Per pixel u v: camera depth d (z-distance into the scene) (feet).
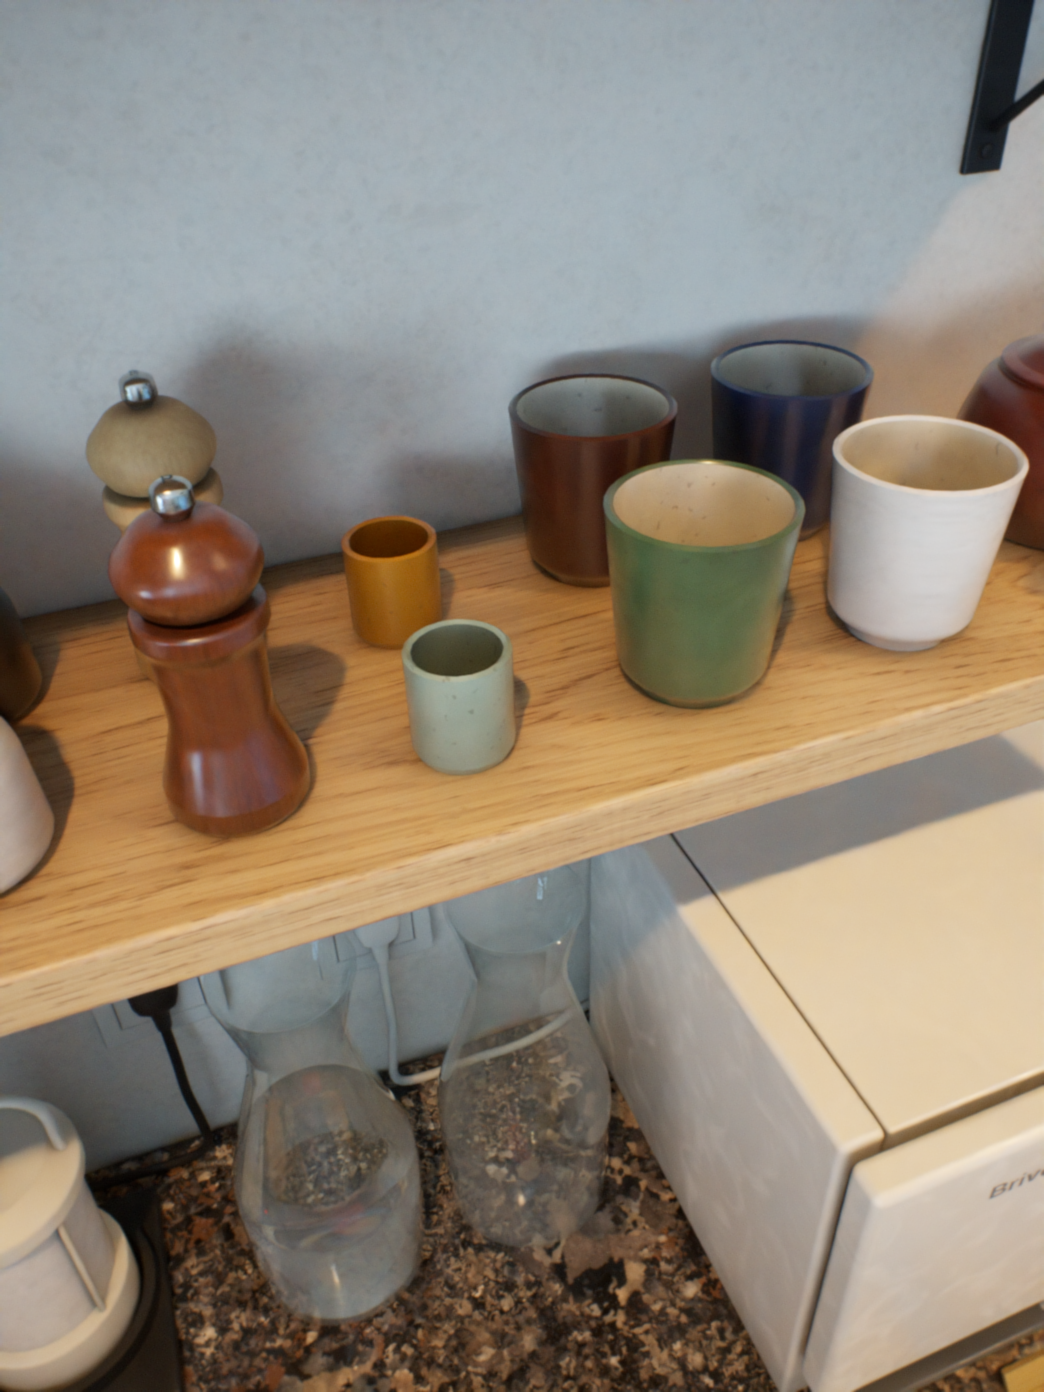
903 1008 1.651
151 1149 2.367
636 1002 2.140
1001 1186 1.529
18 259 1.378
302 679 1.476
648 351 1.763
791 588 1.621
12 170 1.325
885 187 1.757
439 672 1.350
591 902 2.258
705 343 1.792
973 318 1.959
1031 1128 1.493
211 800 1.205
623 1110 2.395
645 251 1.670
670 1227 2.190
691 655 1.317
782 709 1.397
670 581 1.257
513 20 1.433
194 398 1.547
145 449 1.276
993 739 2.134
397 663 1.499
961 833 1.936
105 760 1.354
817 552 1.700
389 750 1.354
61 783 1.323
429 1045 2.517
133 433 1.277
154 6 1.288
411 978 2.371
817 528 1.697
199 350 1.515
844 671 1.456
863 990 1.679
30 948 1.123
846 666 1.465
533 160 1.538
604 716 1.395
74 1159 1.811
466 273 1.590
